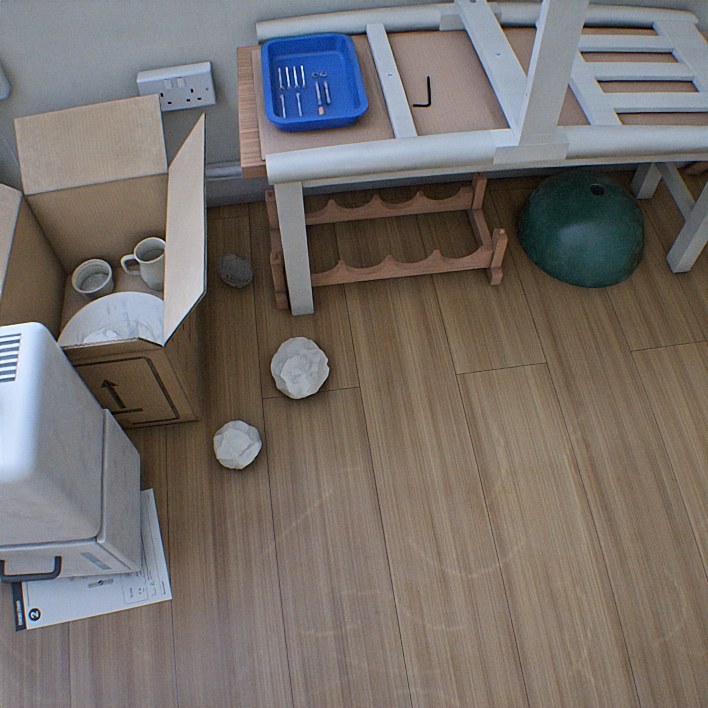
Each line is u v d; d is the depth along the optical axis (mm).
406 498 1201
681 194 1392
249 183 1515
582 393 1310
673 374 1332
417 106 1064
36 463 730
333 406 1295
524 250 1490
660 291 1441
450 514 1186
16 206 1192
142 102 1202
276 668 1046
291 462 1236
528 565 1136
